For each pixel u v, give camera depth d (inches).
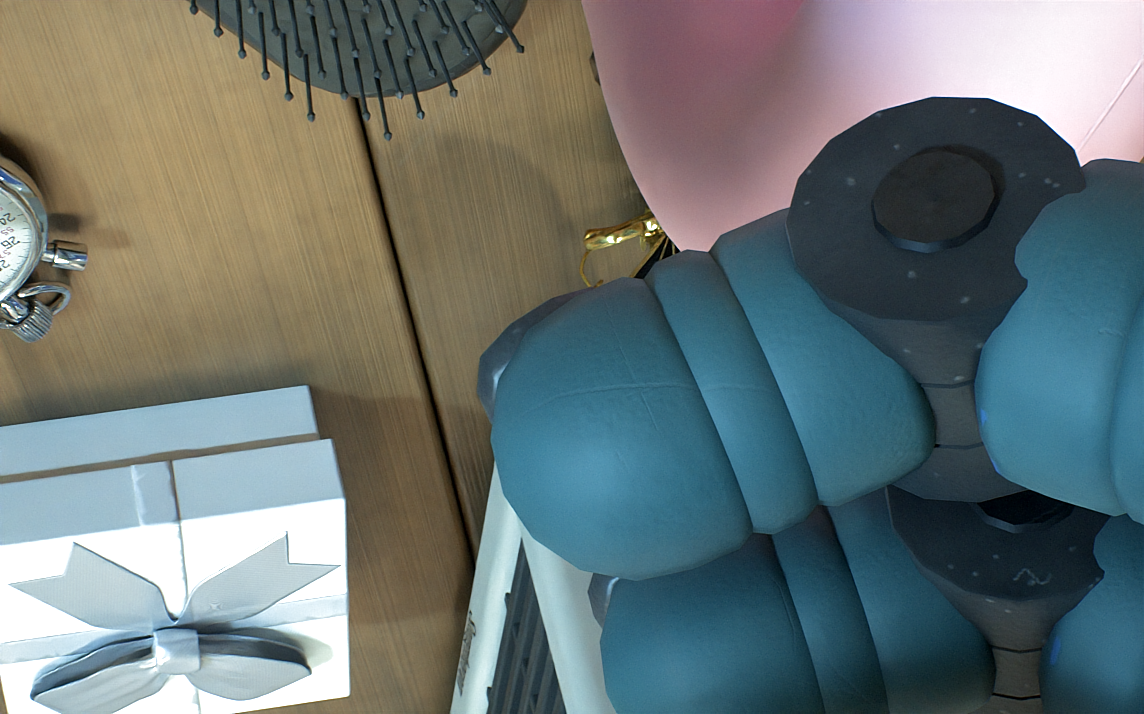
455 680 31.44
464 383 27.16
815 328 5.08
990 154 5.18
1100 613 5.36
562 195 25.28
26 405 25.94
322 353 26.31
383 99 23.78
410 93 22.90
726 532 5.19
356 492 28.18
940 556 5.45
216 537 25.66
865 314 5.02
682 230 11.12
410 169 24.56
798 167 9.97
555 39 23.67
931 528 5.50
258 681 27.20
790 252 5.19
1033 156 5.15
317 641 27.41
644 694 5.53
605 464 5.08
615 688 5.60
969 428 5.21
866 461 5.16
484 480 28.50
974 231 5.06
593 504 5.11
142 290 25.03
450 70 22.76
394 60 22.21
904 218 5.11
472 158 24.62
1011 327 4.97
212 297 25.32
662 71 11.29
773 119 10.08
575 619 25.26
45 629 26.23
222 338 25.81
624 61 11.58
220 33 20.59
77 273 24.65
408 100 23.86
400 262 25.61
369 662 30.75
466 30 22.03
